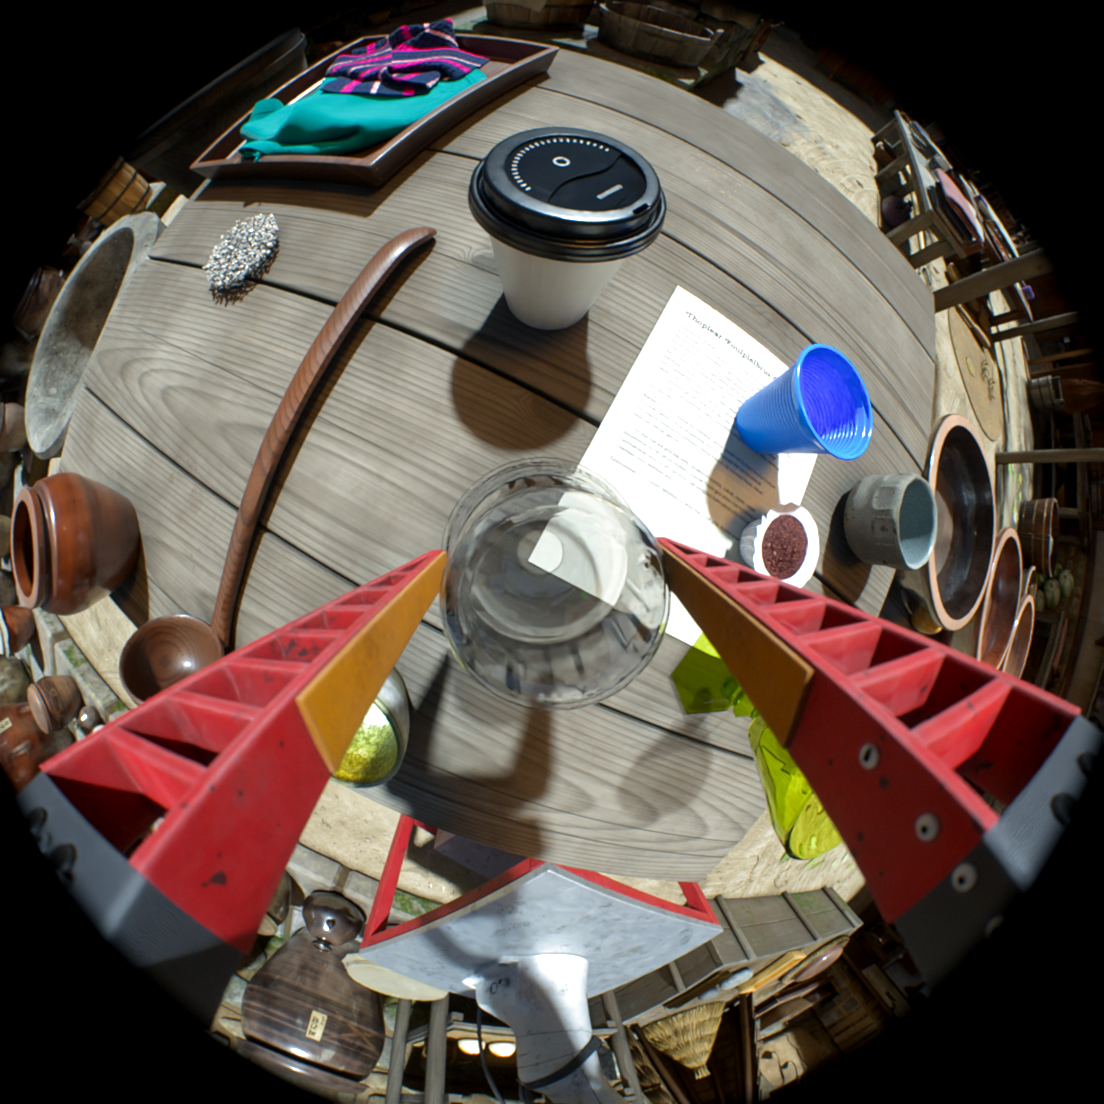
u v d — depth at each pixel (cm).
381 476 22.5
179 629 19.9
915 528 22.0
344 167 15.9
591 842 27.0
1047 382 83.4
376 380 21.8
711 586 7.2
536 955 34.9
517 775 25.5
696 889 49.2
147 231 17.4
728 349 23.7
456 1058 45.2
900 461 26.6
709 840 28.6
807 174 22.3
